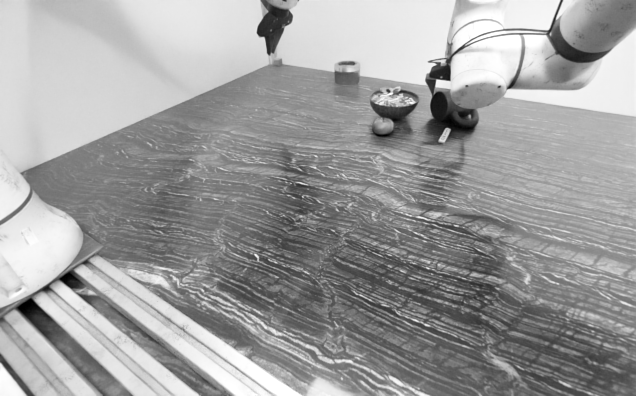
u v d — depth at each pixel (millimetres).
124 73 977
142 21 975
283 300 503
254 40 1378
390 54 1206
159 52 1048
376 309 484
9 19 734
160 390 377
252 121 1021
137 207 702
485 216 633
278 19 898
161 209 693
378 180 743
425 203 671
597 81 935
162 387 379
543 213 633
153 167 829
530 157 791
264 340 454
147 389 372
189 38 1122
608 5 430
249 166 813
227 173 793
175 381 377
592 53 509
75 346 459
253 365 388
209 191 737
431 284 515
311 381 409
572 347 428
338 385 404
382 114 950
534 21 934
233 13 1245
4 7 722
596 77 931
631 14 425
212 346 409
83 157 886
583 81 590
